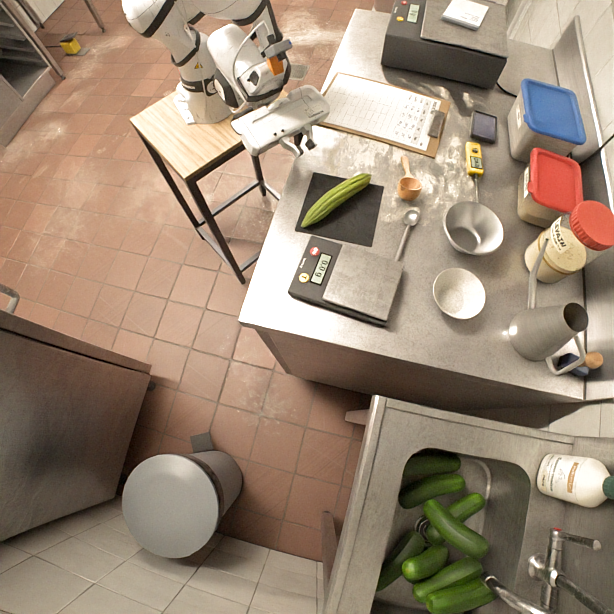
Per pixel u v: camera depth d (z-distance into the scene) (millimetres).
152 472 888
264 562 1100
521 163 718
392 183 693
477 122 744
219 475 1036
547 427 665
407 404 566
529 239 652
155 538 827
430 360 576
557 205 577
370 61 832
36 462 757
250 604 810
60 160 1891
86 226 1717
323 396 1433
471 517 630
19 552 690
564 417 618
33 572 645
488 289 617
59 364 807
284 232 656
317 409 1416
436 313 602
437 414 560
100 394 1015
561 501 512
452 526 548
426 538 619
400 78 808
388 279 589
